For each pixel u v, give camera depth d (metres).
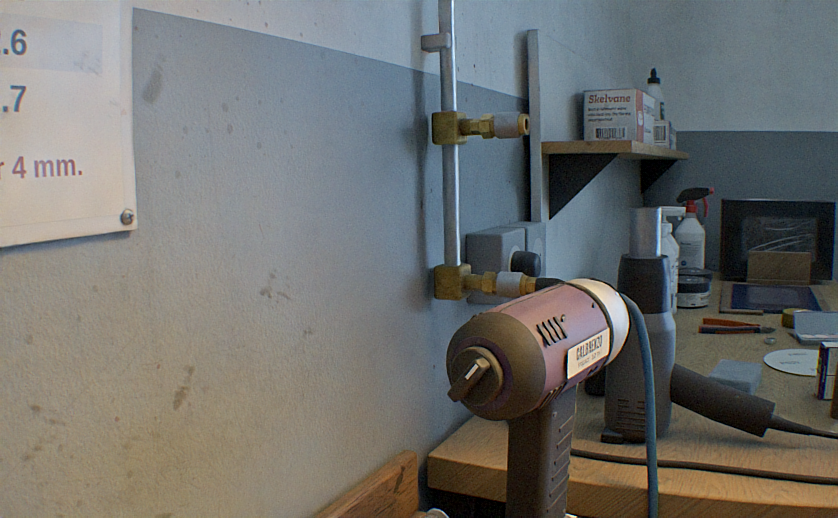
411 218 0.675
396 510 0.623
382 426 0.638
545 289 0.451
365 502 0.571
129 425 0.369
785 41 1.647
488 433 0.748
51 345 0.322
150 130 0.379
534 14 1.020
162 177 0.389
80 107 0.326
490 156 0.863
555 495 0.437
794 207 1.526
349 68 0.565
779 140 1.695
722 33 1.733
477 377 0.366
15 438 0.299
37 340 0.314
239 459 0.457
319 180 0.534
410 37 0.660
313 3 0.515
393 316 0.650
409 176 0.669
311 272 0.529
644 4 1.830
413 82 0.669
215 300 0.434
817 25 1.594
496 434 0.744
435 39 0.672
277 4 0.476
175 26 0.390
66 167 0.321
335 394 0.564
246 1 0.446
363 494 0.570
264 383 0.481
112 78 0.344
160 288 0.391
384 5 0.612
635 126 1.081
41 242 0.315
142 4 0.365
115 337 0.361
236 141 0.446
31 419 0.309
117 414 0.361
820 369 0.756
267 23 0.467
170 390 0.399
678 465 0.620
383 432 0.640
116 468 0.359
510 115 0.646
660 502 0.579
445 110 0.680
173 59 0.391
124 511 0.363
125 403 0.367
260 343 0.476
